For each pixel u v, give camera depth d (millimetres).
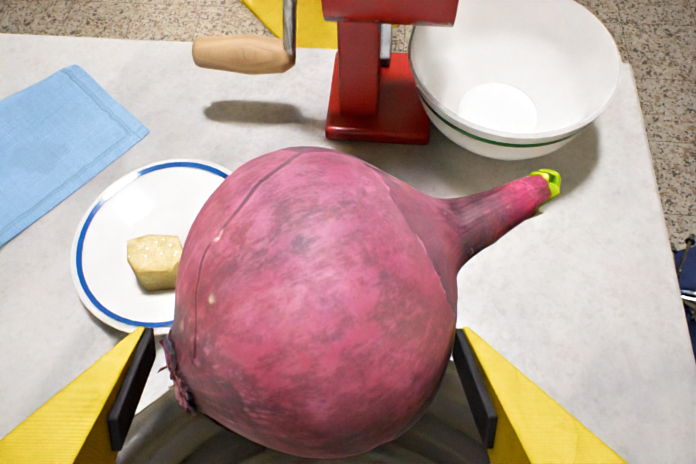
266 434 133
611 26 1684
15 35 546
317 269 121
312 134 471
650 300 388
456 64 476
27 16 1808
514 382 131
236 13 1776
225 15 1774
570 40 452
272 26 1722
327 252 123
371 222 129
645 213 422
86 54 529
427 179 445
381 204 133
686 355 369
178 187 437
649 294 390
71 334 392
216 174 437
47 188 453
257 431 134
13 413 367
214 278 128
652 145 1464
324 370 121
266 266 123
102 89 499
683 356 368
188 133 477
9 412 367
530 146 391
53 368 381
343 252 123
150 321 380
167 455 265
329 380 121
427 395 135
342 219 126
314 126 476
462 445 276
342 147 464
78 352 386
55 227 436
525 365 370
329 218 126
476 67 480
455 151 457
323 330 120
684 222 1349
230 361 126
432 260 136
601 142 456
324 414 125
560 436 114
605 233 415
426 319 129
